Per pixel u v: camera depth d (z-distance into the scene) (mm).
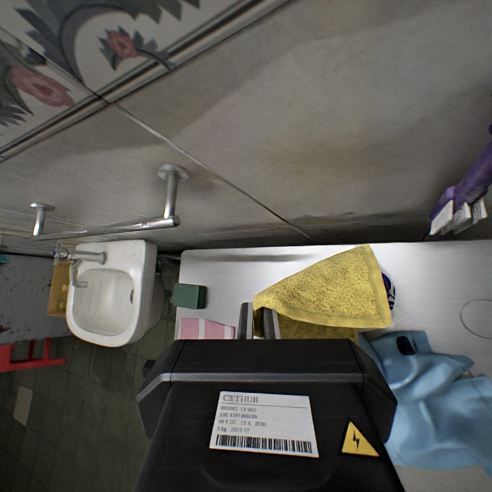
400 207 367
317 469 75
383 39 125
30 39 133
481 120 180
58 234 393
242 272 636
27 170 305
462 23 118
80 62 144
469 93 156
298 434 85
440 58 134
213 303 668
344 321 178
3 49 141
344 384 102
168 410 95
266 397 98
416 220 431
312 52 132
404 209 375
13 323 1565
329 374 105
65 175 313
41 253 1508
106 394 1965
